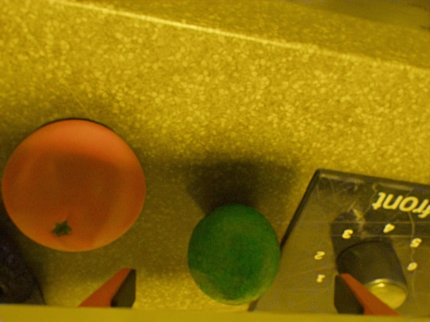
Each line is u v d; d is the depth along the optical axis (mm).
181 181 229
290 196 238
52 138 176
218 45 185
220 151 218
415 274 273
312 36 194
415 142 219
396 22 271
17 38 179
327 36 197
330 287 278
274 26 193
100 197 173
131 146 214
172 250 260
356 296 157
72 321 70
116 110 202
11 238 249
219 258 207
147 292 284
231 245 207
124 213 181
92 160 174
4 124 204
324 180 224
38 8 173
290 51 187
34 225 172
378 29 215
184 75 192
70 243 178
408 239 253
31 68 188
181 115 205
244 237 209
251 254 207
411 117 210
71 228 173
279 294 280
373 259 244
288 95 200
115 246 256
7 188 176
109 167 176
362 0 285
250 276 206
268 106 203
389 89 200
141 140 212
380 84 199
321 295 282
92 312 73
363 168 228
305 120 209
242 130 211
